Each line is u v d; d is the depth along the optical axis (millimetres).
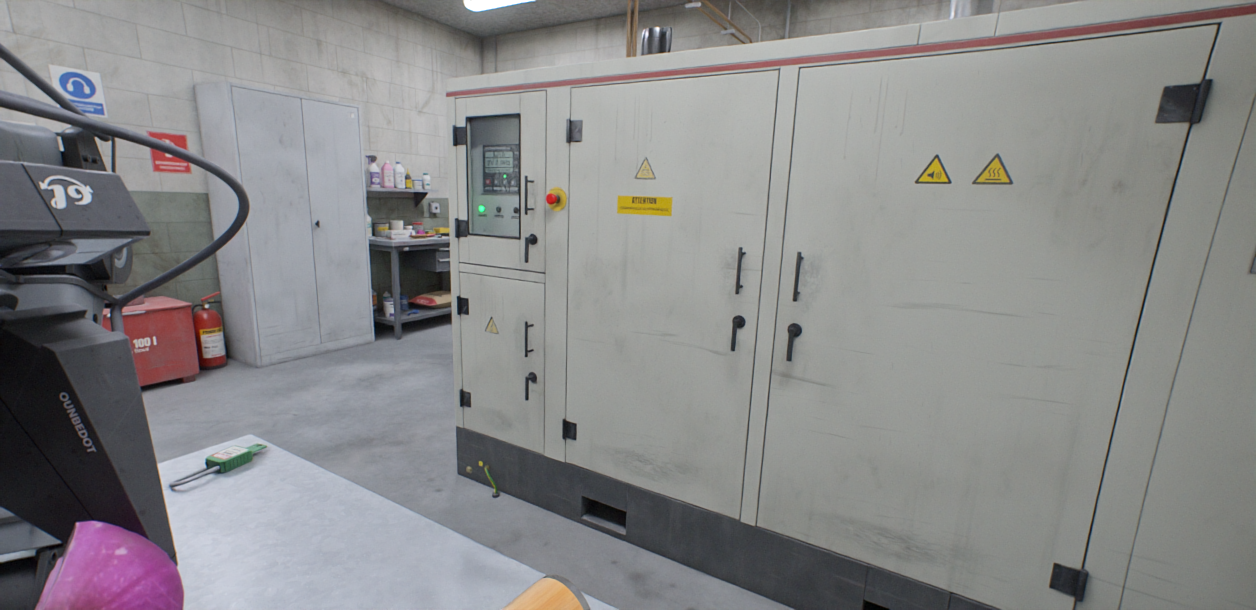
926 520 1466
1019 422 1323
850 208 1440
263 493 737
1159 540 1231
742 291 1629
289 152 3761
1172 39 1099
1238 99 1069
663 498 1895
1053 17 1179
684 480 1839
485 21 5054
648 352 1832
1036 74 1206
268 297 3771
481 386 2278
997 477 1366
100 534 174
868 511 1541
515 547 1960
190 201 3668
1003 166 1260
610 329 1896
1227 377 1135
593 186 1839
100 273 429
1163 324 1168
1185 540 1209
